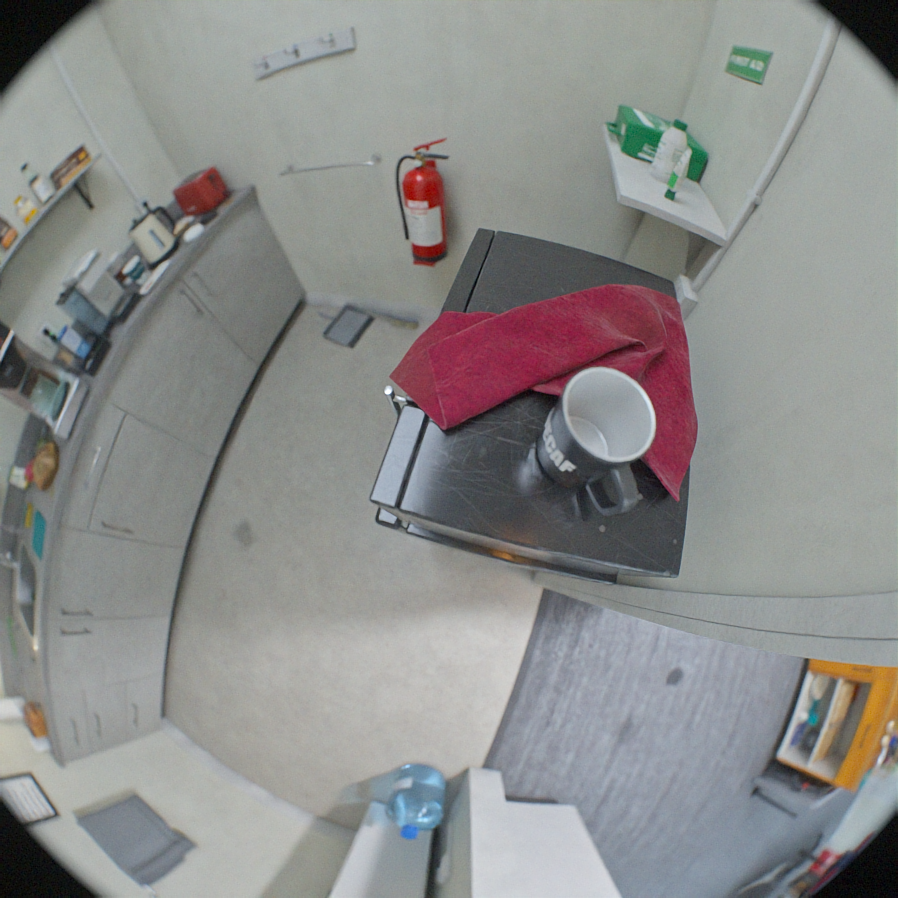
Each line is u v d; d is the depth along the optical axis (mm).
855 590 101
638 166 423
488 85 541
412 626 1227
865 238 84
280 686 1115
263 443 1522
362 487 1434
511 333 347
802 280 199
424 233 1011
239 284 1214
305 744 1009
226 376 1336
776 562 211
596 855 446
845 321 142
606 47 322
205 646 1159
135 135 480
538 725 1047
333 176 952
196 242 862
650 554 277
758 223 264
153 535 1020
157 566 1043
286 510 1404
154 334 855
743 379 330
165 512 1090
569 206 887
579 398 282
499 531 292
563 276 399
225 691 1080
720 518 332
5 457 417
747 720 878
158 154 668
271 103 601
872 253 82
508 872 359
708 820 609
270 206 1116
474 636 1207
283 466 1477
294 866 435
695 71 269
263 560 1324
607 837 719
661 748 923
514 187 882
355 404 1574
